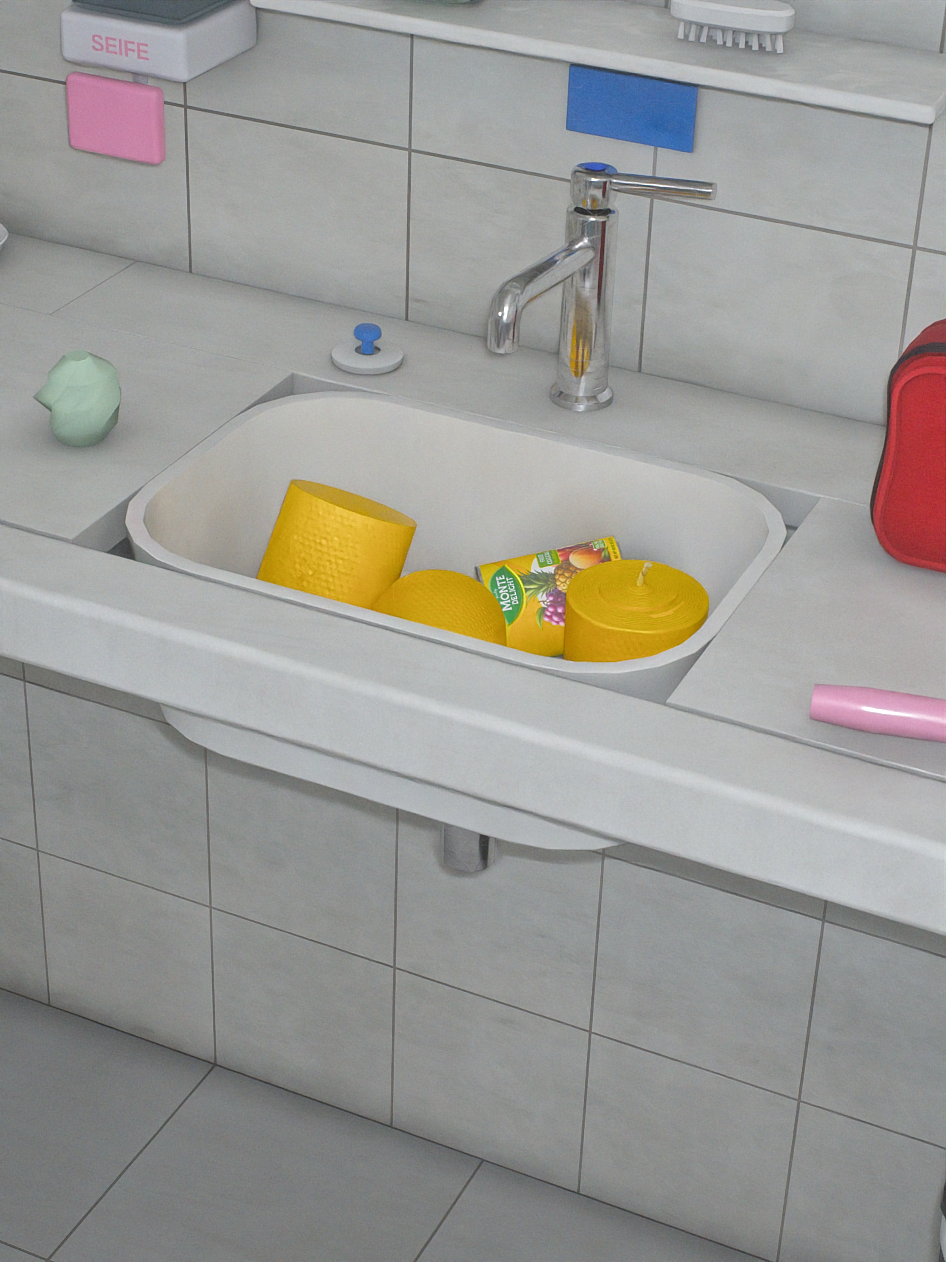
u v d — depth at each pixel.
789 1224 2.163
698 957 2.064
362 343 1.808
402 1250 2.191
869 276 1.704
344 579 1.639
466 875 2.136
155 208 1.946
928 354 1.502
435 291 1.867
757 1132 2.128
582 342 1.732
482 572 1.673
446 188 1.820
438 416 1.744
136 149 1.768
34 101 1.949
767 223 1.719
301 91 1.836
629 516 1.708
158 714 2.210
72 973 2.432
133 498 1.613
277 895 2.252
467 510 1.765
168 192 1.933
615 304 1.803
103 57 1.765
